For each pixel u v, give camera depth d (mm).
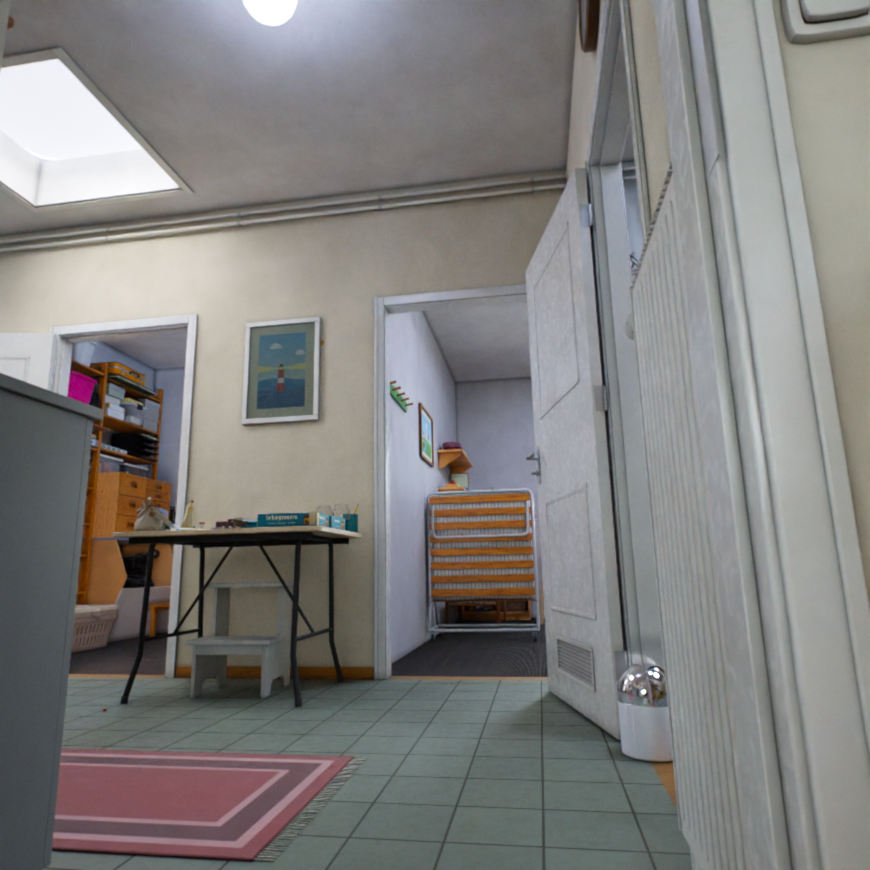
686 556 807
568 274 2467
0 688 962
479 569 4937
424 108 3112
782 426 501
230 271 3836
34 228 4106
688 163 615
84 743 2075
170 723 2332
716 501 582
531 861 1173
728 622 565
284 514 2723
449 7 2556
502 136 3325
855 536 472
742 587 522
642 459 2119
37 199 3858
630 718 1799
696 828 833
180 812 1439
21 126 3716
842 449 485
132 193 3749
